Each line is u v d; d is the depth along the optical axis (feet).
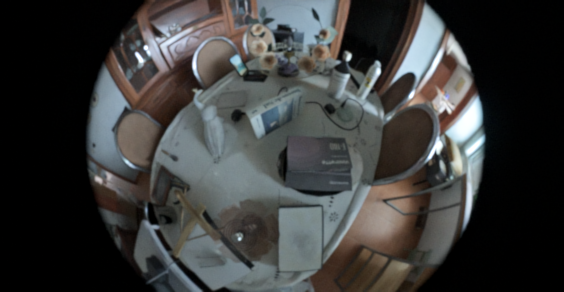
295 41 3.301
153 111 2.304
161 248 0.458
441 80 3.777
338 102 1.649
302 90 1.159
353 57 8.634
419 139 0.635
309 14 2.780
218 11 2.212
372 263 1.411
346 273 1.730
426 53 1.064
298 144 1.107
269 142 1.309
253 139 1.325
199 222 0.664
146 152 1.188
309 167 0.993
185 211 0.885
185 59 2.565
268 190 1.066
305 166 0.996
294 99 1.145
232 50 1.996
